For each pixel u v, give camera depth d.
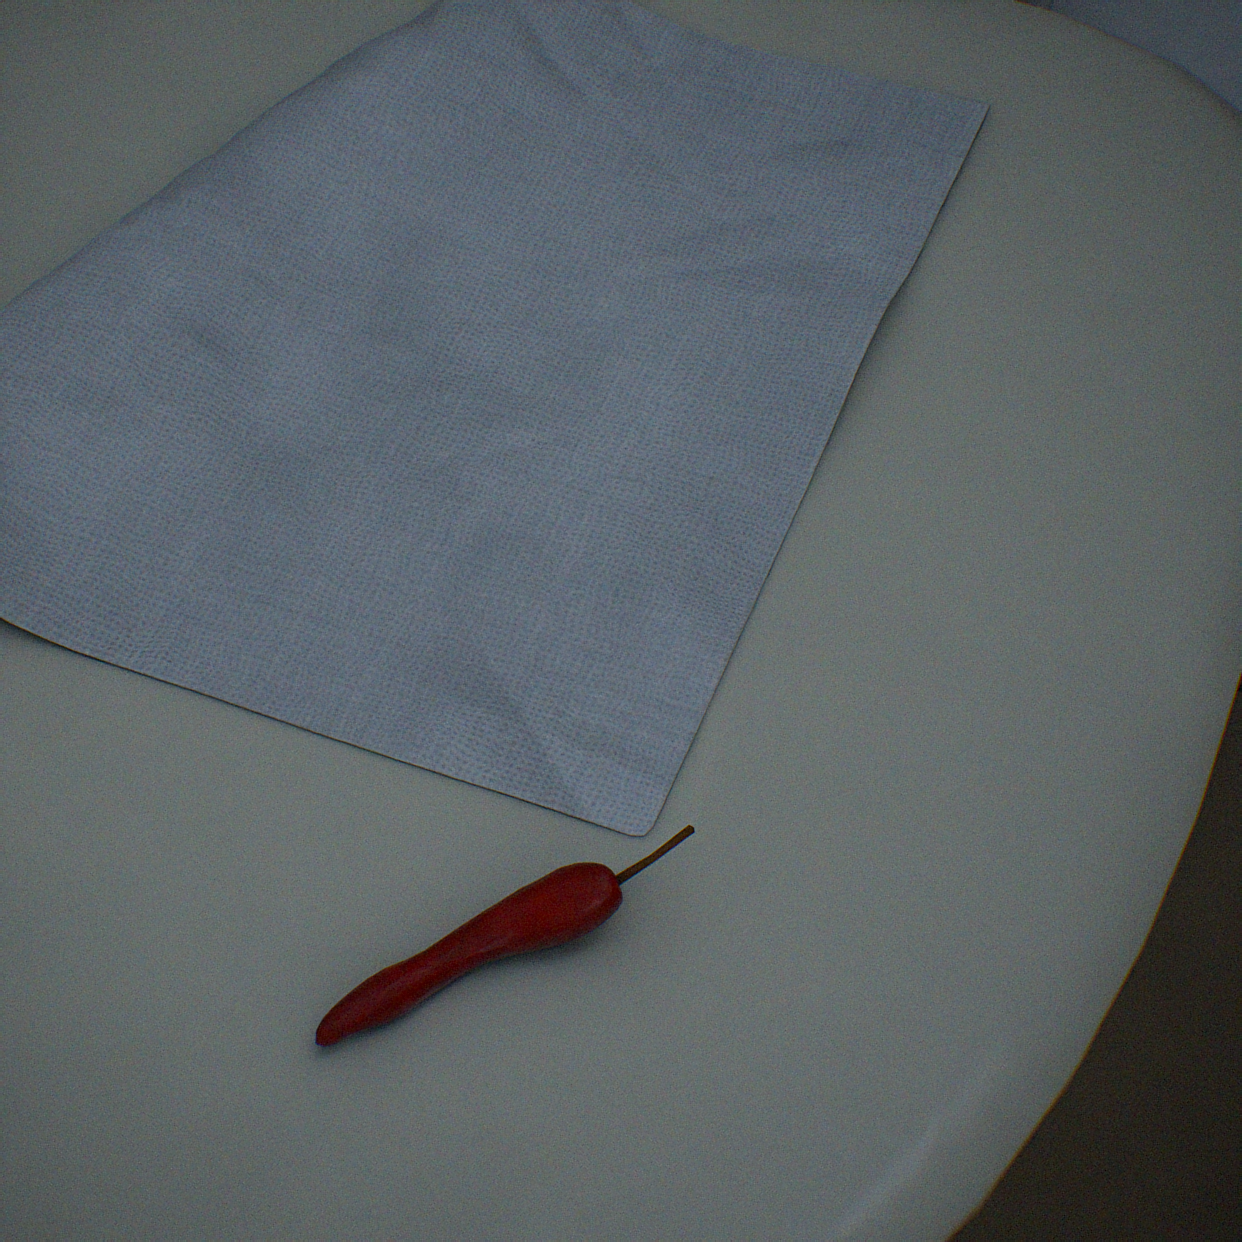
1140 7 0.738
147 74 0.673
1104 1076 0.971
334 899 0.516
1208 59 0.723
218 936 0.512
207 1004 0.503
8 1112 0.493
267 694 0.546
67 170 0.653
